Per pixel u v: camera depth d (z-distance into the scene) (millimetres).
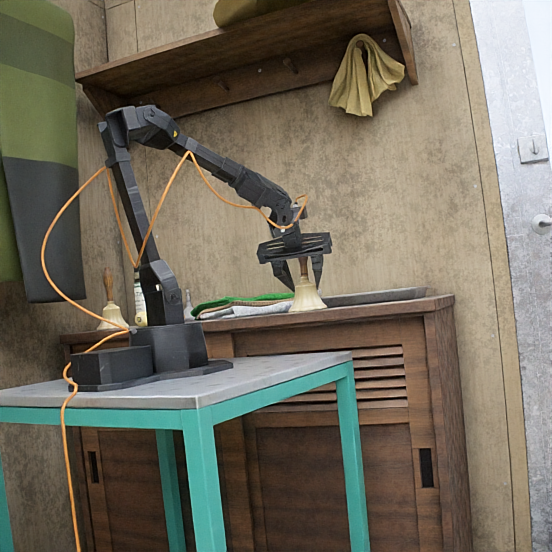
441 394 1152
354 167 1563
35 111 1314
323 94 1595
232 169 1131
